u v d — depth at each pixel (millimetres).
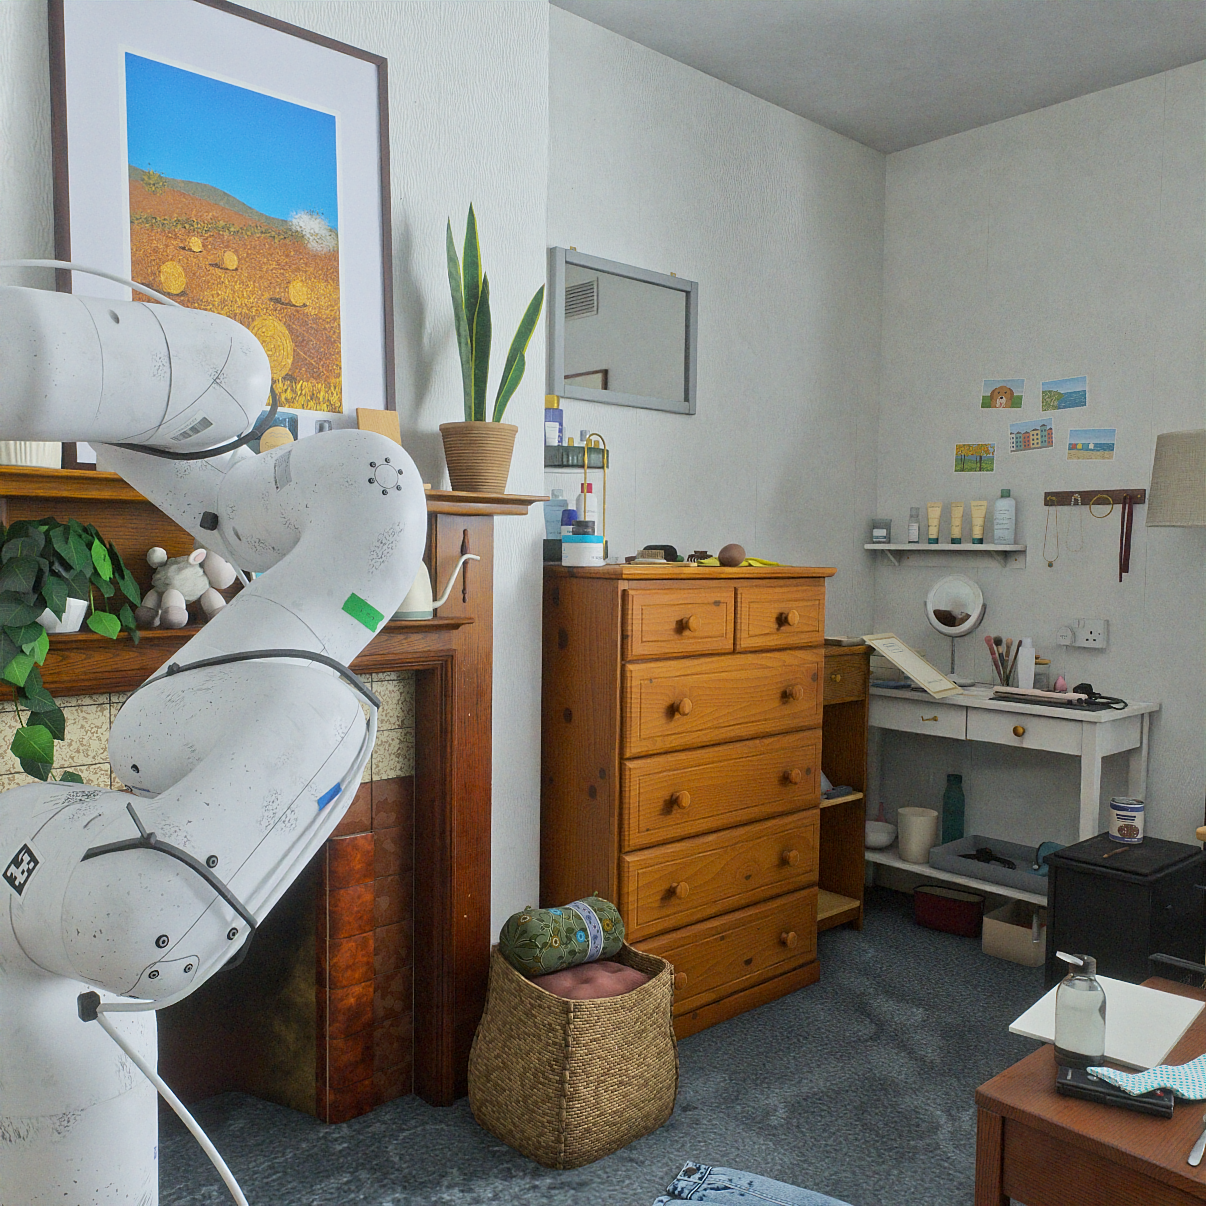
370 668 2136
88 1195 564
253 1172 2048
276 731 573
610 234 2946
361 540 709
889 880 3840
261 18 2000
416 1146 2144
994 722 3148
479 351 2240
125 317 622
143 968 508
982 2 2736
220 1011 2330
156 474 747
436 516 2245
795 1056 2549
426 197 2277
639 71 2988
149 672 1833
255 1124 2218
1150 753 3189
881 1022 2740
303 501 714
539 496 2278
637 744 2464
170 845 515
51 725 1651
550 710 2617
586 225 2887
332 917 2196
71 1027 564
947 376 3640
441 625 2196
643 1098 2171
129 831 520
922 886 3504
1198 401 3067
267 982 2297
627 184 2979
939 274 3652
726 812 2686
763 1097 2355
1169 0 2714
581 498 2641
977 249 3548
